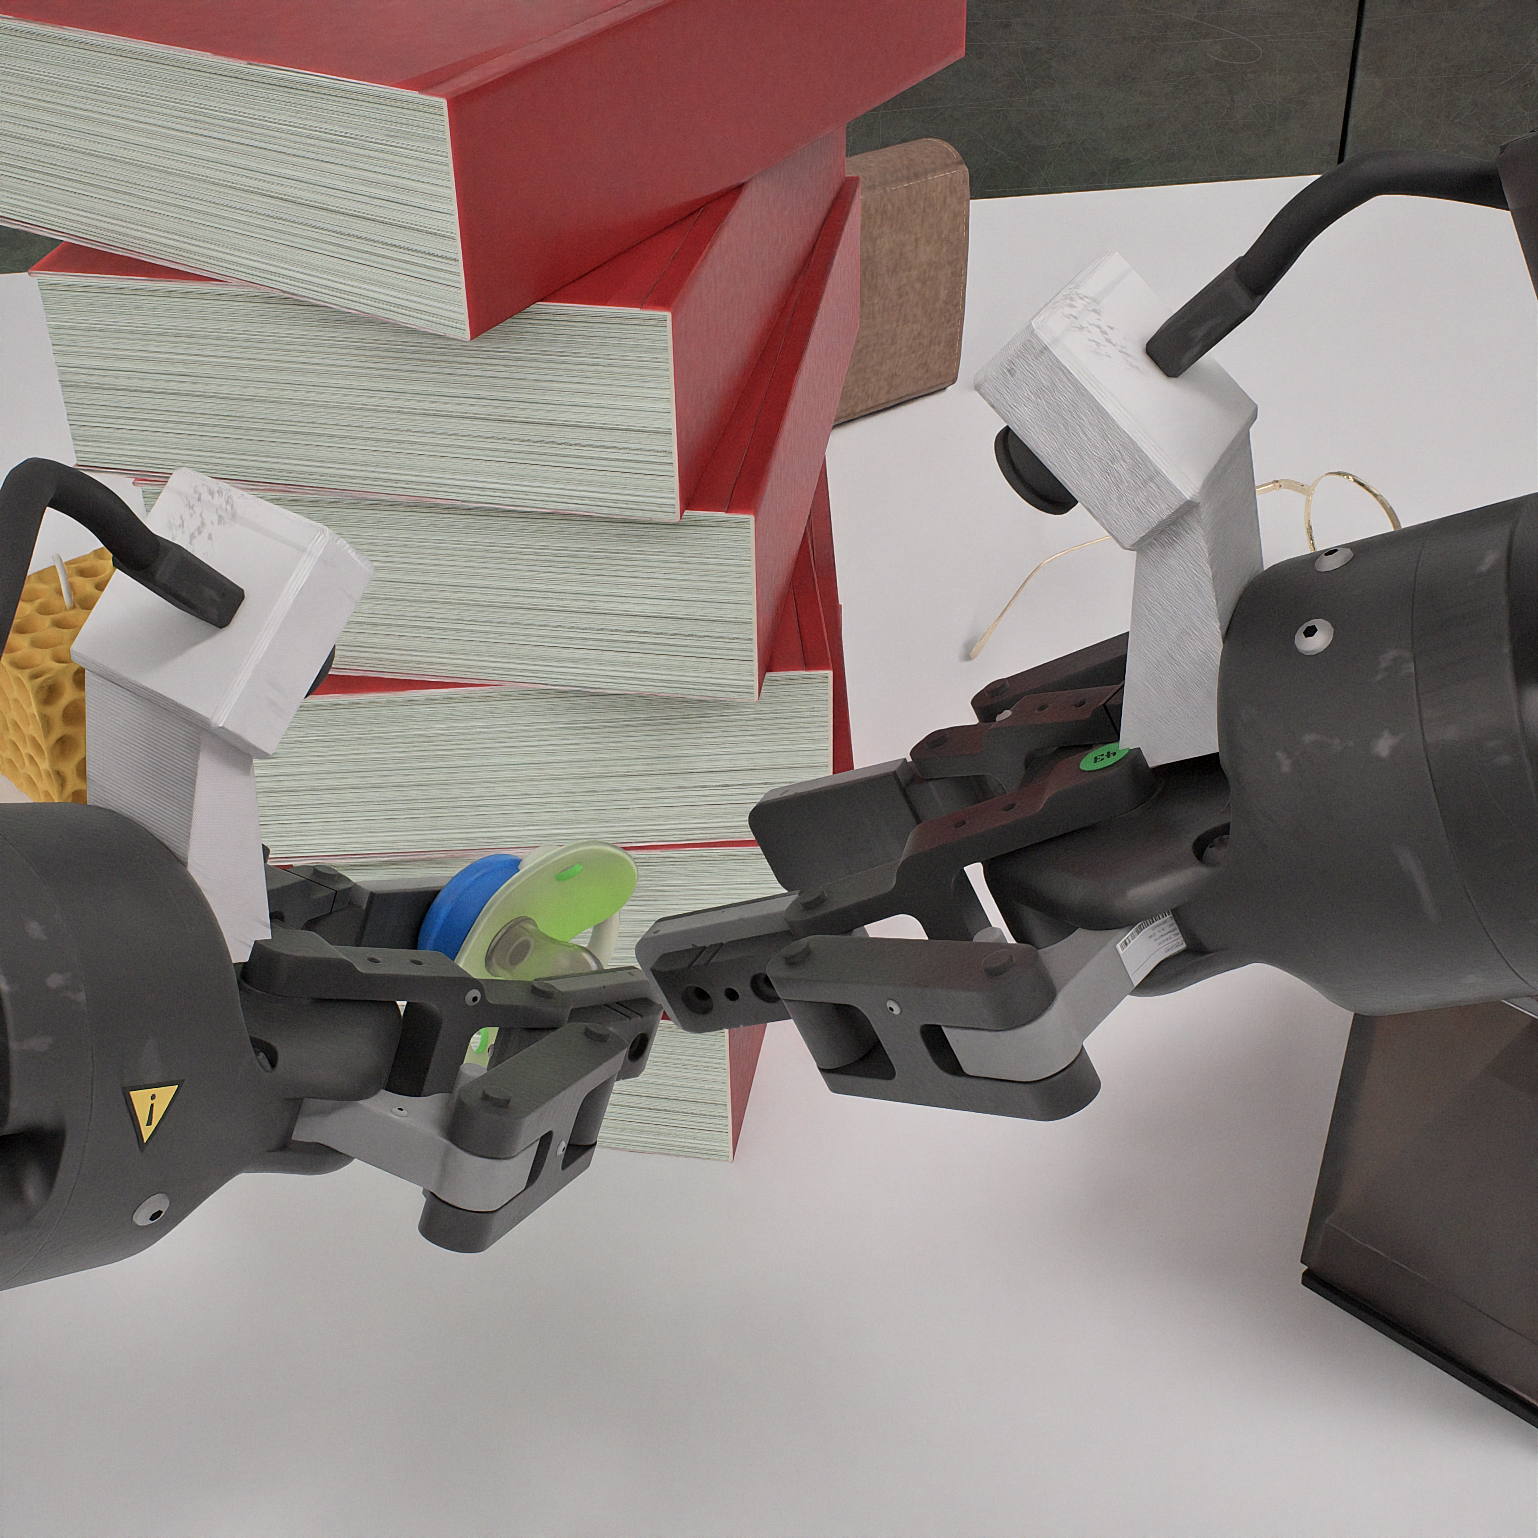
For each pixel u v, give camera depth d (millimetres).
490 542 444
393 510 443
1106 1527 445
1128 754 346
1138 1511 448
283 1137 341
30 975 298
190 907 329
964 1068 328
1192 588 326
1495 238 1030
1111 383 314
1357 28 1358
